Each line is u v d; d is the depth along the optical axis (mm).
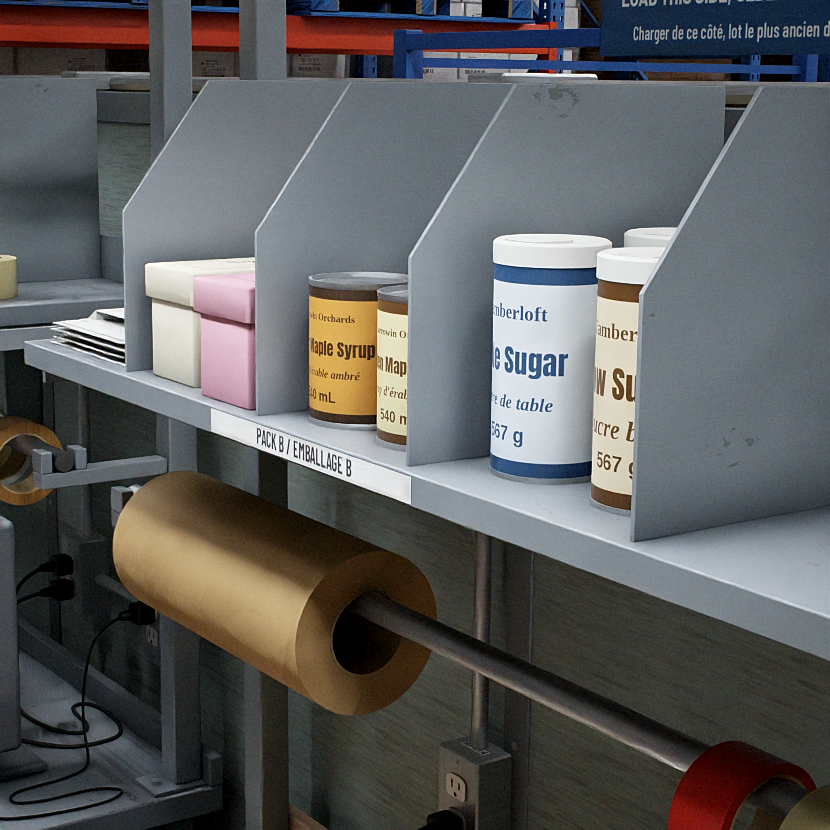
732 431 1051
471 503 1137
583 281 1143
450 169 1459
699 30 3406
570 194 1256
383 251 1434
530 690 1317
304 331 1402
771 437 1072
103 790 2234
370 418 1336
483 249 1219
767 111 1023
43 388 2710
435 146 1446
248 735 2051
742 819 1486
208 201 1611
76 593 2567
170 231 1594
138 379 1554
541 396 1154
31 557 2838
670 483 1028
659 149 1298
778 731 1439
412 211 1444
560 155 1244
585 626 1640
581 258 1137
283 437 1338
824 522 1072
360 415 1335
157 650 2346
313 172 1382
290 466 2085
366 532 1954
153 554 1716
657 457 1019
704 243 1011
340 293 1320
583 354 1153
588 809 1665
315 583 1494
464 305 1217
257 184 1638
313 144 1378
